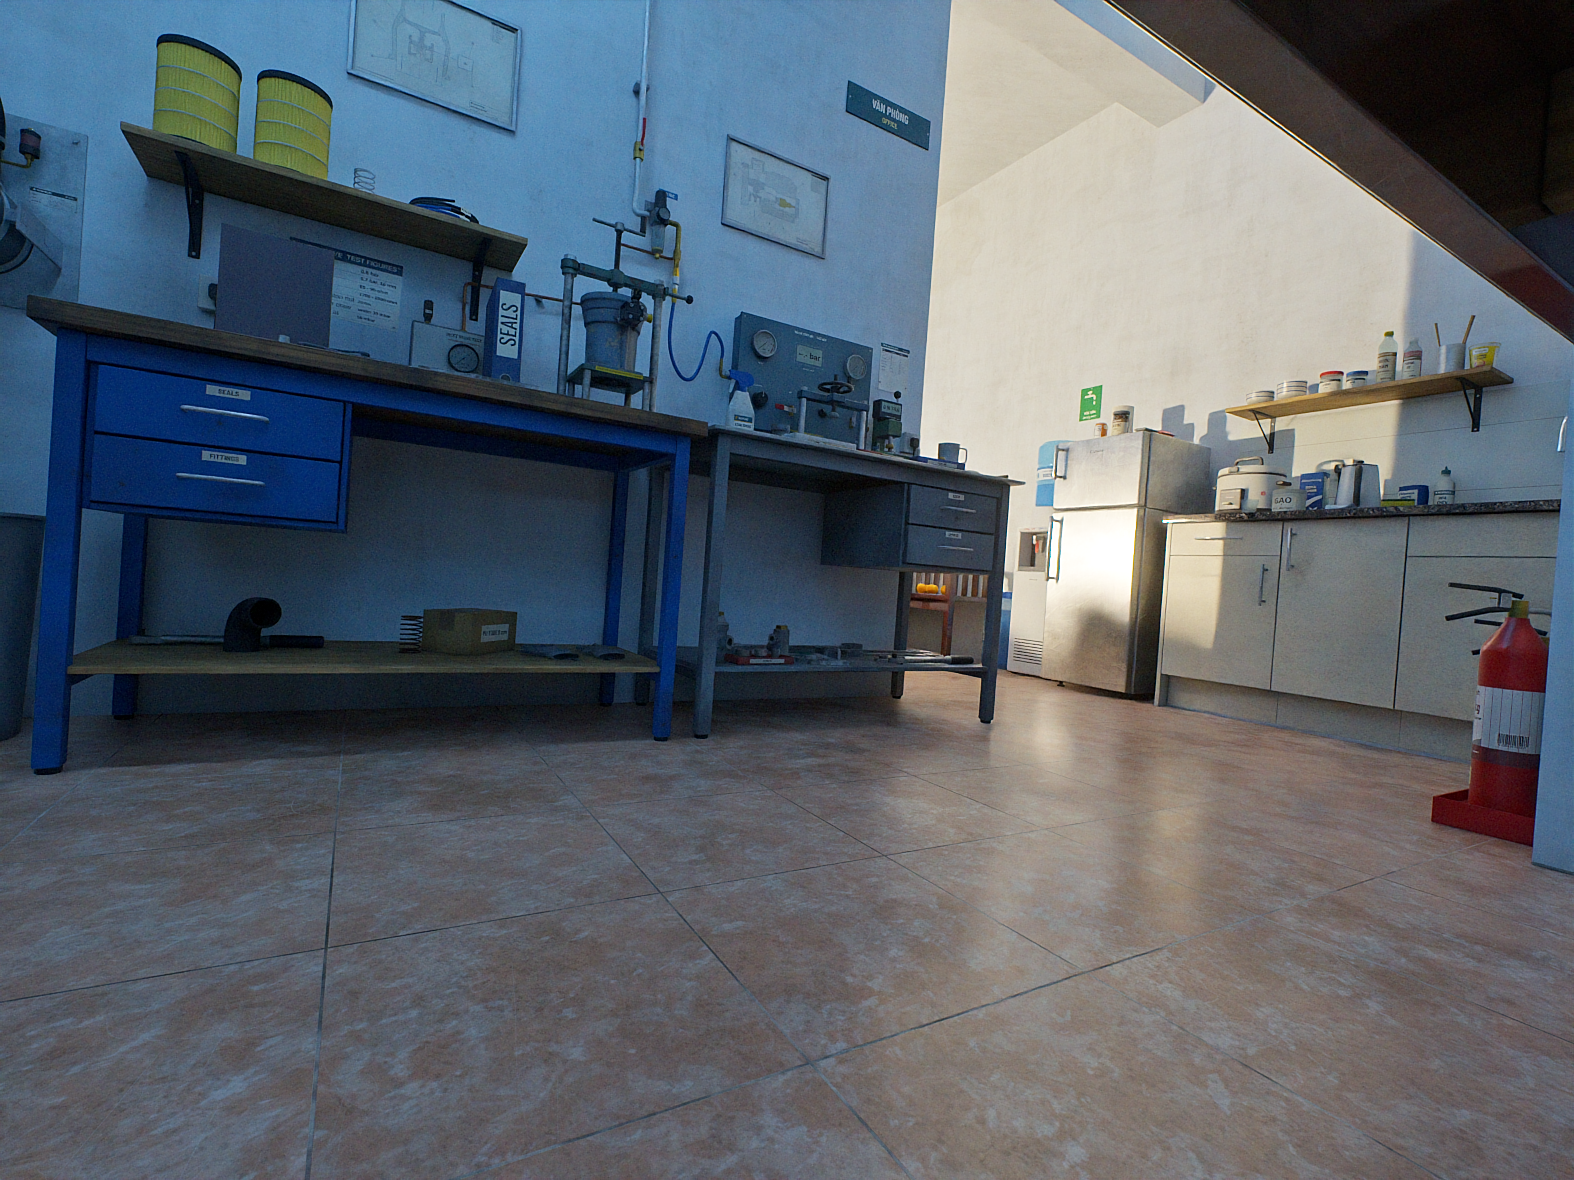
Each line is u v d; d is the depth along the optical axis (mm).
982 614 5076
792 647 2689
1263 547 2995
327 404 1544
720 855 1189
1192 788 1858
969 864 1228
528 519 2311
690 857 1172
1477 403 2870
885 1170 570
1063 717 2841
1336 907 1155
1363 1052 771
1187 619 3251
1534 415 2729
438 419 1967
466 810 1317
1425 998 892
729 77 2591
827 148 2810
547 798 1416
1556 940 1089
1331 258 3343
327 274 1701
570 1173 546
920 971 872
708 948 890
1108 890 1158
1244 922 1075
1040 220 4827
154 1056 638
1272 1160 609
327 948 830
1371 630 2661
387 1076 634
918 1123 623
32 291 1715
